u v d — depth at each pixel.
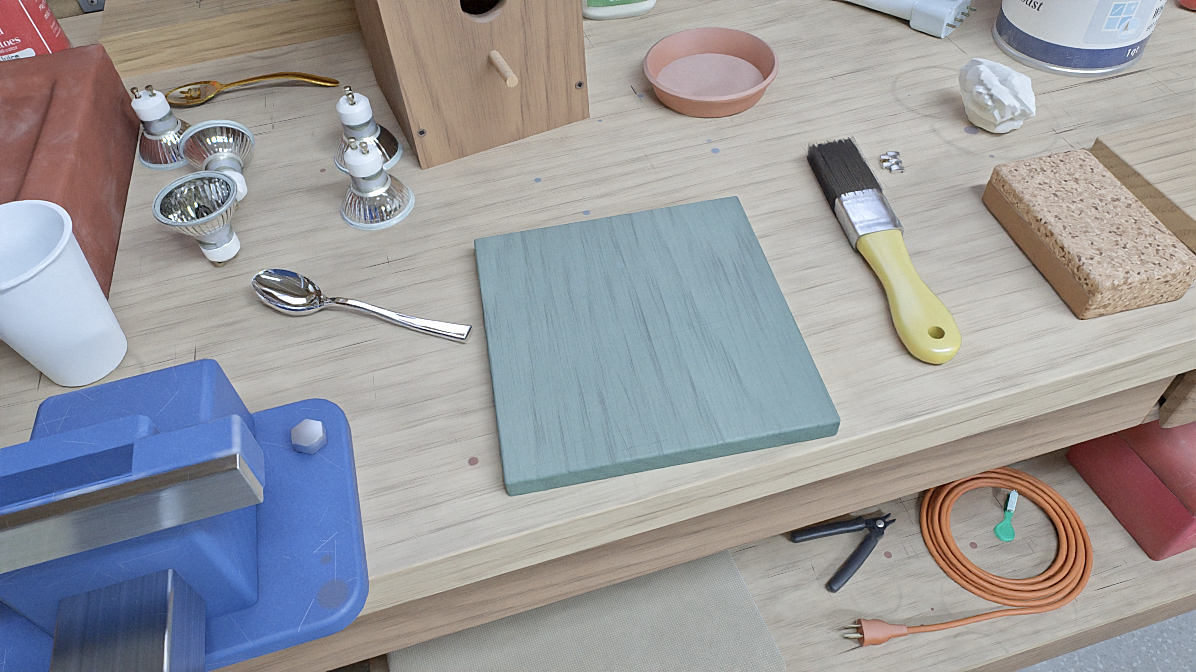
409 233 0.549
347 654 0.529
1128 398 0.582
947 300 0.482
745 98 0.599
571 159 0.590
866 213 0.511
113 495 0.282
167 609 0.321
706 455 0.418
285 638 0.363
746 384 0.434
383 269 0.528
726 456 0.423
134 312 0.516
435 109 0.563
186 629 0.330
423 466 0.430
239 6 0.694
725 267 0.491
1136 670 1.197
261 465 0.312
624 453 0.411
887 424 0.429
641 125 0.611
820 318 0.479
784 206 0.544
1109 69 0.613
